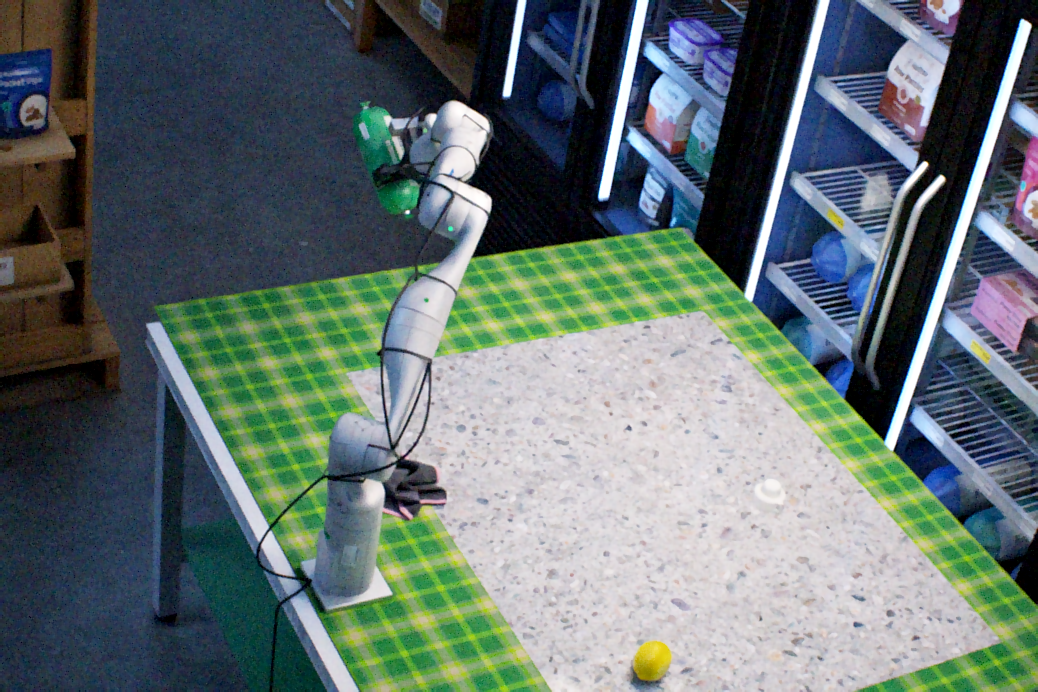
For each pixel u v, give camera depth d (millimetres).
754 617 3042
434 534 3097
